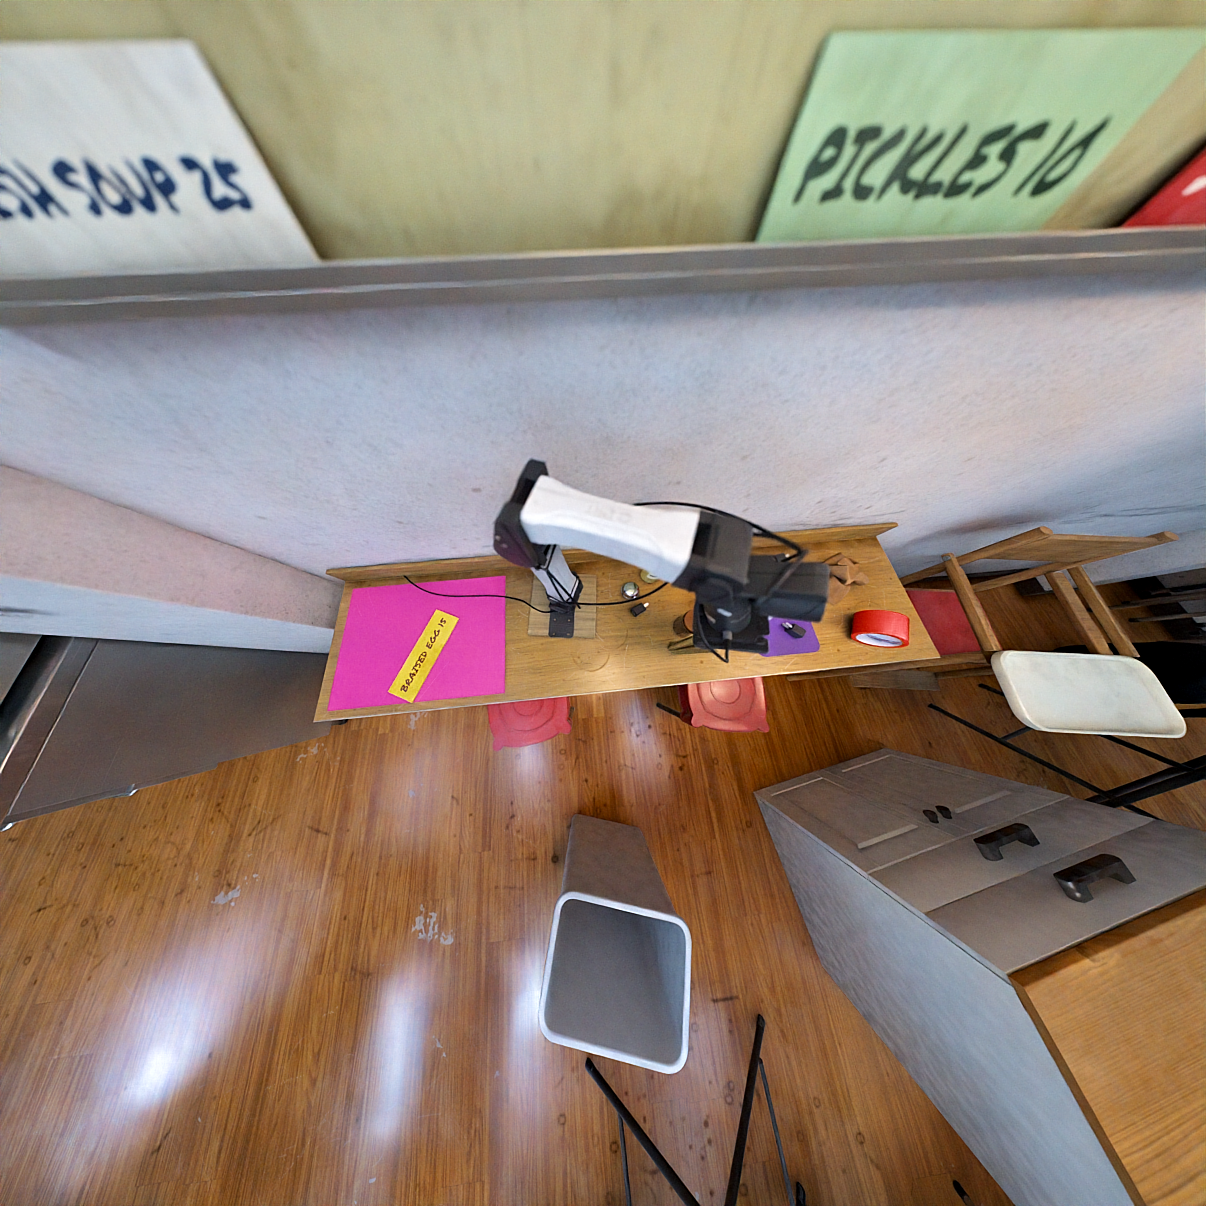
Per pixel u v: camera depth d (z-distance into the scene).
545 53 0.135
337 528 0.528
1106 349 0.327
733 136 0.161
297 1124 0.893
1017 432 0.451
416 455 0.379
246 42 0.126
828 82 0.145
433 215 0.178
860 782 1.086
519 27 0.129
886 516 0.709
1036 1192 0.523
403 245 0.189
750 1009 0.986
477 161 0.161
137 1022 0.969
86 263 0.174
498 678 0.652
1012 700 0.669
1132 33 0.142
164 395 0.277
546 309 0.241
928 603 0.938
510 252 0.196
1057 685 0.686
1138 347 0.328
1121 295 0.273
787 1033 0.967
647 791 1.214
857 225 0.190
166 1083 0.922
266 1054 0.945
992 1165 0.591
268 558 0.612
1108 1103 0.425
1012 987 0.484
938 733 1.300
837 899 0.858
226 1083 0.922
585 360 0.284
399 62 0.133
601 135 0.157
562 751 1.267
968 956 0.539
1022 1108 0.512
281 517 0.480
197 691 0.791
